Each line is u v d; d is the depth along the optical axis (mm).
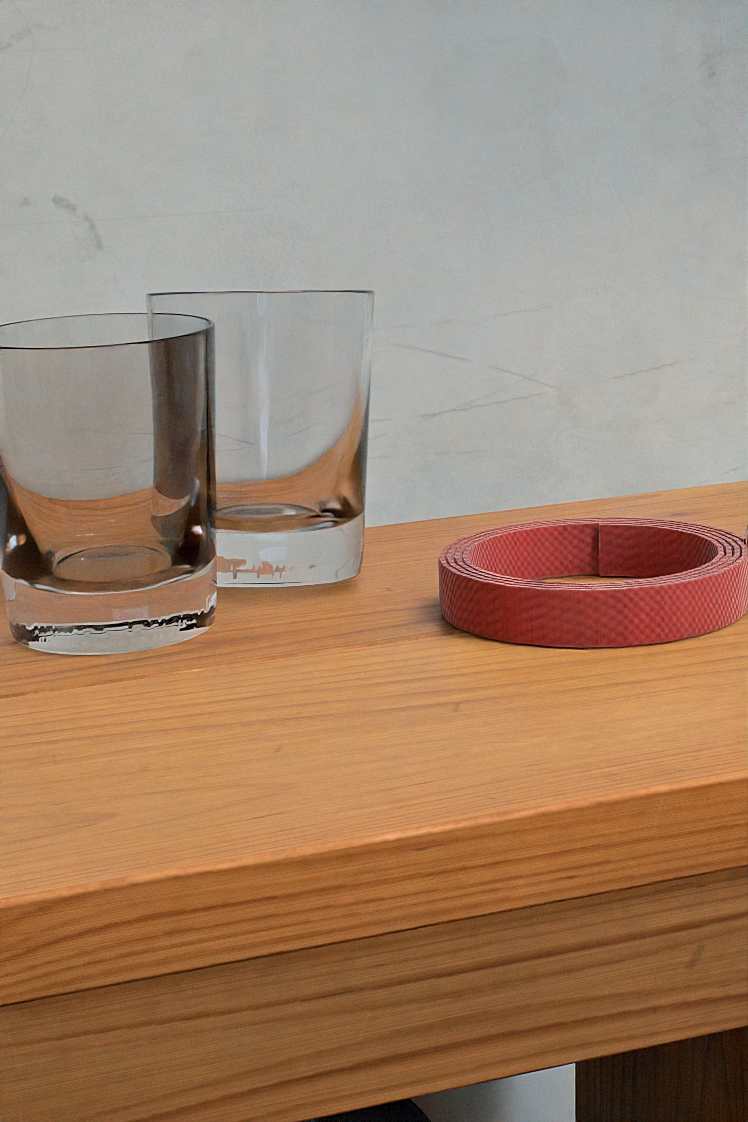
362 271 925
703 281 981
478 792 595
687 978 662
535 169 943
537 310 957
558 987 647
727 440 1002
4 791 612
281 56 895
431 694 683
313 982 619
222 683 705
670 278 976
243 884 556
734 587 743
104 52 870
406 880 571
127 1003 600
